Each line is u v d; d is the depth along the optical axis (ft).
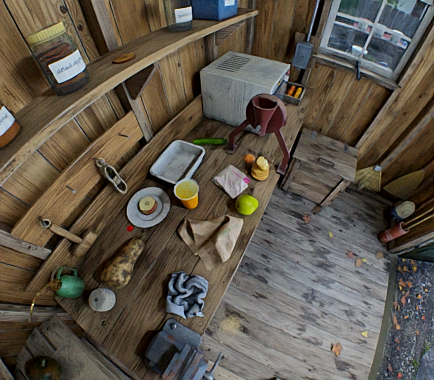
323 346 3.717
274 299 4.349
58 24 0.704
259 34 3.878
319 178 4.754
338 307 4.167
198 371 1.273
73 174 1.581
